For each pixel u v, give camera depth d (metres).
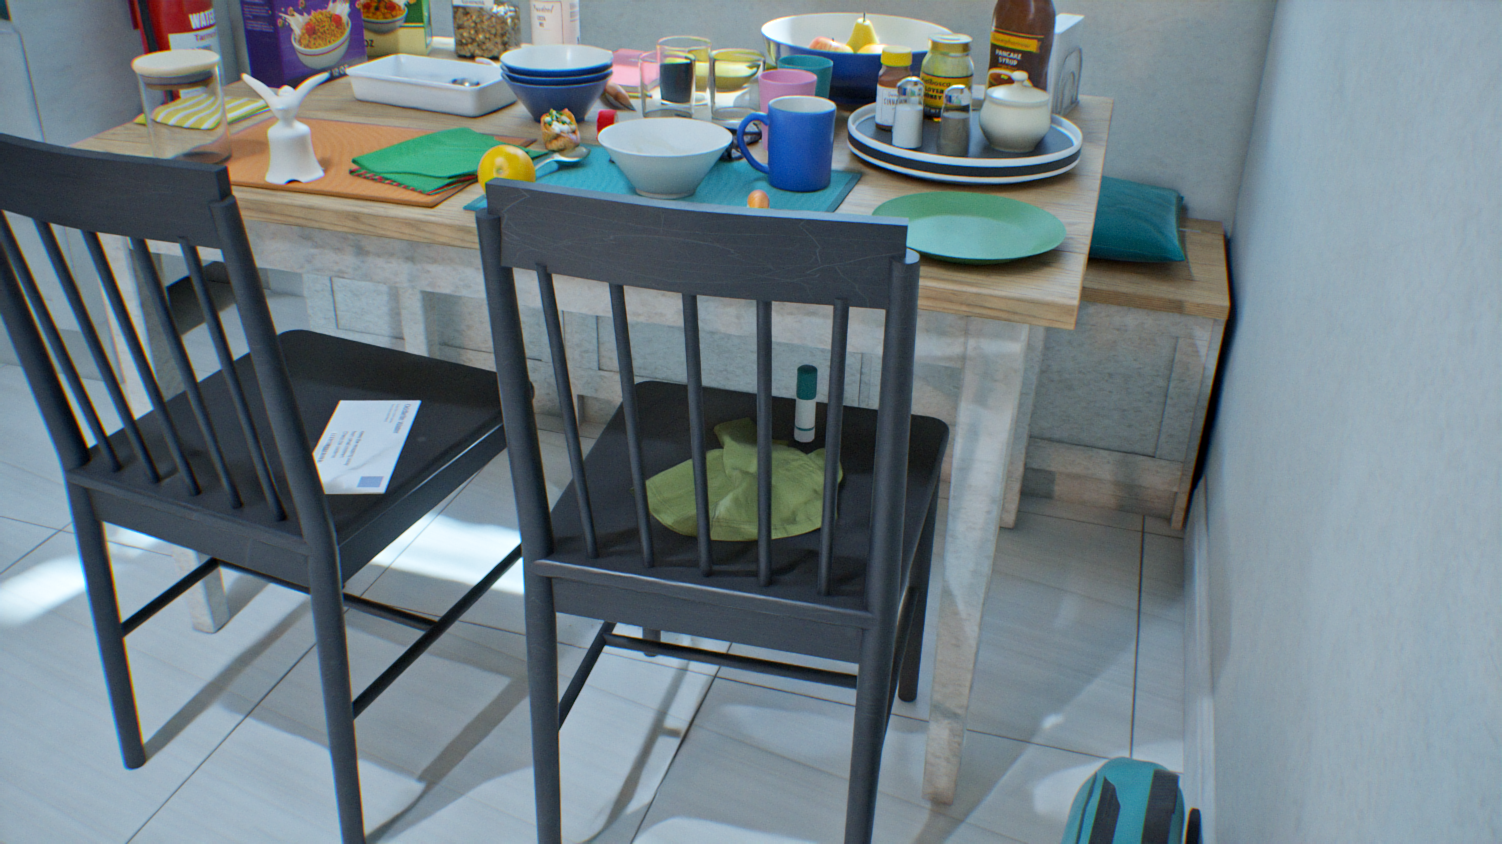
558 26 2.017
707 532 1.272
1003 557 2.150
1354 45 1.346
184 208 1.144
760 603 1.286
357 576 2.059
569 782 1.666
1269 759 1.203
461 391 1.662
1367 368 1.060
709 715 1.789
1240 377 1.899
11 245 1.278
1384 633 0.874
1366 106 1.232
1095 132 1.759
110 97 2.473
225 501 1.413
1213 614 1.774
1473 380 0.764
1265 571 1.406
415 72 1.891
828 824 1.612
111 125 2.488
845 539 1.377
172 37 2.416
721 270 1.066
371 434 1.552
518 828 1.592
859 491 1.465
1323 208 1.396
